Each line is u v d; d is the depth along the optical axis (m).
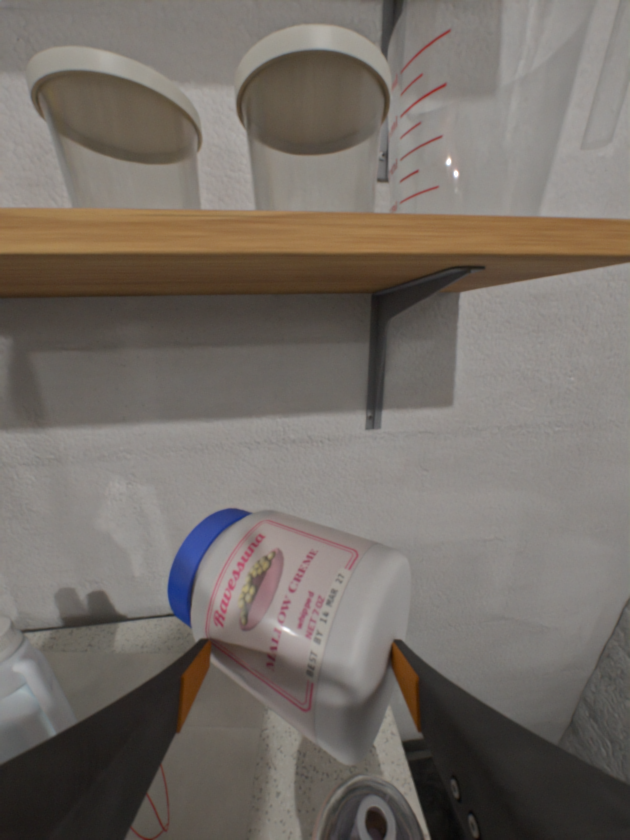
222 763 0.286
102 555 0.419
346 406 0.386
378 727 0.108
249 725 0.313
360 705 0.087
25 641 0.248
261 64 0.138
